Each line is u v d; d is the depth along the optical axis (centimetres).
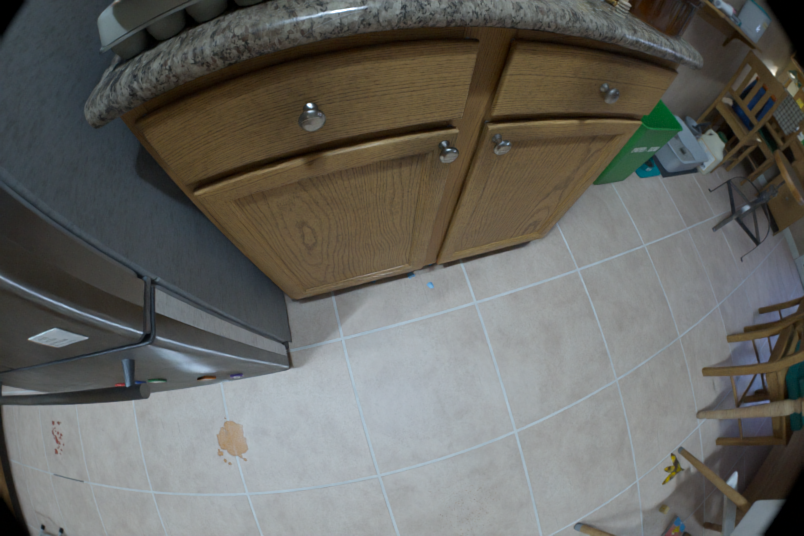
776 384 48.4
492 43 30.0
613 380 94.3
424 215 63.3
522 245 113.7
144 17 16.3
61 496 60.1
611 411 90.0
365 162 43.2
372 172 47.3
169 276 37.5
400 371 96.7
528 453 86.1
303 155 39.7
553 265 110.9
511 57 30.5
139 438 81.7
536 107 39.5
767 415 44.7
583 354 98.3
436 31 27.6
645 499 74.1
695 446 79.7
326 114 33.0
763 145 107.4
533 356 98.5
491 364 97.6
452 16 23.1
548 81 34.6
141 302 29.8
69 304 17.8
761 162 140.4
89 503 63.9
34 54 9.7
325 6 20.6
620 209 122.2
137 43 18.7
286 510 77.8
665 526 66.5
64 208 18.0
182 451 82.2
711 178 138.6
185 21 20.5
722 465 72.6
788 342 50.9
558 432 88.4
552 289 107.4
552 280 108.7
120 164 28.0
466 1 22.1
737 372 71.0
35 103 12.1
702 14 59.3
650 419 87.3
